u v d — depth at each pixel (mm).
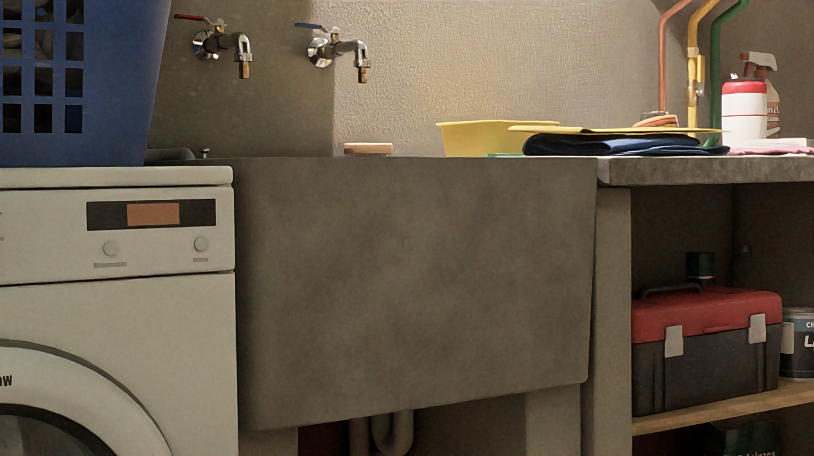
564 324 1598
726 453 2354
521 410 1641
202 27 1861
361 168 1394
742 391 1945
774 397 1939
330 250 1377
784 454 2492
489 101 2197
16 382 1104
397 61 2075
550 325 1584
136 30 1271
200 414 1264
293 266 1350
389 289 1429
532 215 1551
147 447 1183
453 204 1475
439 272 1471
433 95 2123
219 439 1278
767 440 2401
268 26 1928
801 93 2720
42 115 1339
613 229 1687
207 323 1265
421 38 2103
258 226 1322
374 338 1422
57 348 1173
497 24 2201
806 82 2729
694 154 1757
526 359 1564
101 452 1173
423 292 1459
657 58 2446
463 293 1495
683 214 2508
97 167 1191
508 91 2222
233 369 1285
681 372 1843
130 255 1209
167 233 1231
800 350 2070
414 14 2093
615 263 1692
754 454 2383
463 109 2162
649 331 1790
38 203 1153
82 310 1186
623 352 1707
